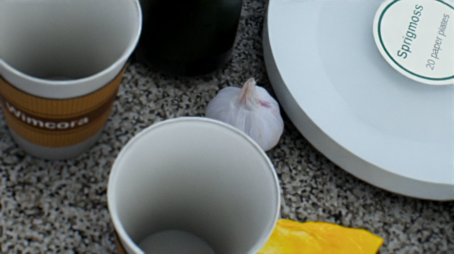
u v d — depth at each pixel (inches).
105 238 24.86
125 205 22.70
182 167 23.38
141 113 27.14
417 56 28.38
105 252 24.65
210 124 22.44
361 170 26.38
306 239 25.40
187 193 24.12
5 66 22.01
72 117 23.75
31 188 25.19
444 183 26.15
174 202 24.33
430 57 28.46
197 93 27.91
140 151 22.04
